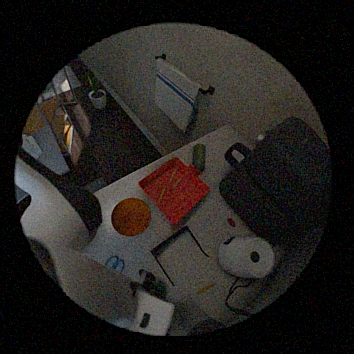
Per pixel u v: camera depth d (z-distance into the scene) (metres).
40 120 1.104
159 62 0.834
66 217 0.153
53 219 0.143
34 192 0.145
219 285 0.409
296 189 0.289
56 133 1.319
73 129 1.679
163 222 0.474
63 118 1.422
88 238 0.186
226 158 0.567
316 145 0.323
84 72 2.330
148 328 0.138
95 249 0.402
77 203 0.166
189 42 0.669
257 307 0.345
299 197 0.292
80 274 0.088
